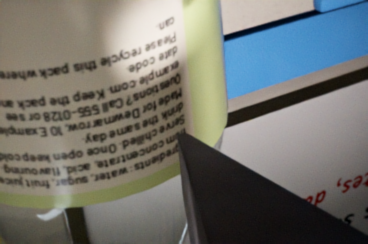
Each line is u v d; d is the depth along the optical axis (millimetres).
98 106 137
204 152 100
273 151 919
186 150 101
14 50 129
